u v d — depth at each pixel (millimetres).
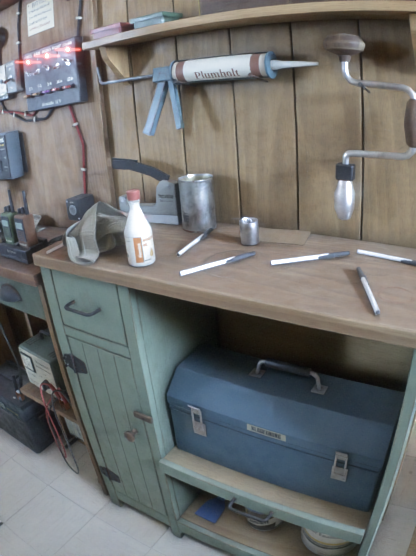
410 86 683
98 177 1134
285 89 811
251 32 793
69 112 1100
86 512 1232
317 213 883
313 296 647
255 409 856
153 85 958
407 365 887
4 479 1342
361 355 939
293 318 627
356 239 860
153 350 900
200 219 940
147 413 934
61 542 1113
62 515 1214
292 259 758
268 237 888
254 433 853
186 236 932
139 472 1076
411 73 672
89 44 880
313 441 783
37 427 1455
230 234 924
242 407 869
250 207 960
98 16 953
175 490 1067
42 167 1242
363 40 691
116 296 829
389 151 755
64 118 1118
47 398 1296
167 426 989
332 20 702
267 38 782
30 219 1014
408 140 674
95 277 822
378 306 603
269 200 929
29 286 1024
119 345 886
